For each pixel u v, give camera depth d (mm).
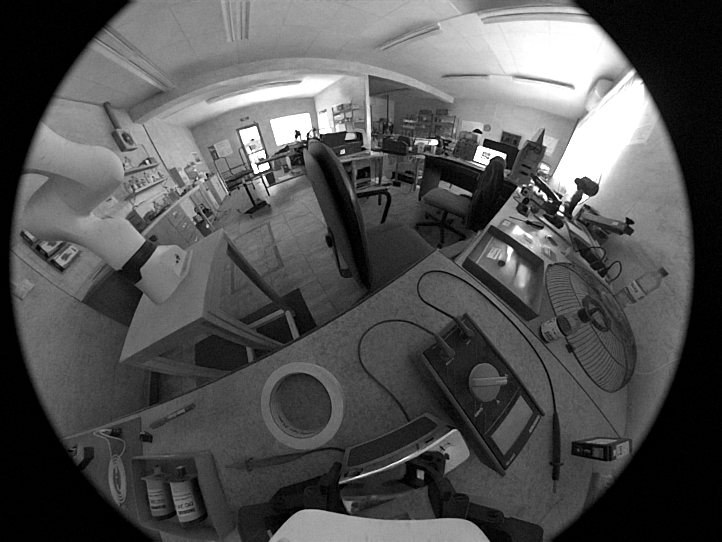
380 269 699
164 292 218
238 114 3009
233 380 141
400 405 120
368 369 156
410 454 56
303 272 1299
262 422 109
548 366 94
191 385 590
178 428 71
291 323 845
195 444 65
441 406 113
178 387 549
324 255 1422
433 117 4481
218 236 387
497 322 165
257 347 371
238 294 1173
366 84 2195
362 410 123
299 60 1336
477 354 115
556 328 123
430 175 1826
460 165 1227
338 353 172
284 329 950
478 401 83
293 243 1594
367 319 201
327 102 3529
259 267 1388
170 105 789
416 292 222
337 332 192
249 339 324
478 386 85
